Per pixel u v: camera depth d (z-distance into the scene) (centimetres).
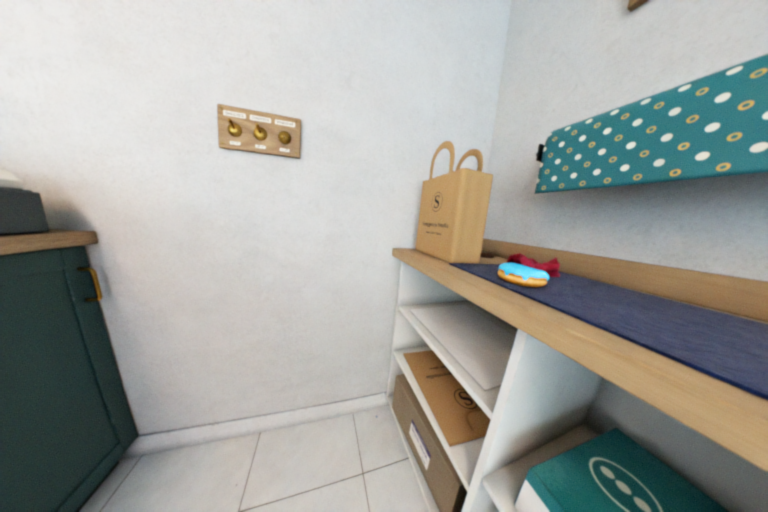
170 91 49.6
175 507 55.4
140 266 56.1
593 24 50.2
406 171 76.9
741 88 24.1
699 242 35.2
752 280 29.2
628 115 35.1
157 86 48.5
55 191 46.3
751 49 29.7
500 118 81.5
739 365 15.5
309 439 80.4
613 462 32.1
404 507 61.6
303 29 55.9
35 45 39.8
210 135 54.9
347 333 84.5
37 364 40.9
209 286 63.6
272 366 77.0
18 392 37.9
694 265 35.8
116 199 50.9
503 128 80.2
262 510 57.6
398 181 76.8
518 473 38.2
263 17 52.3
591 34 50.8
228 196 59.9
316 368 83.5
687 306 31.7
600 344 18.6
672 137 29.8
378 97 67.4
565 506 26.2
